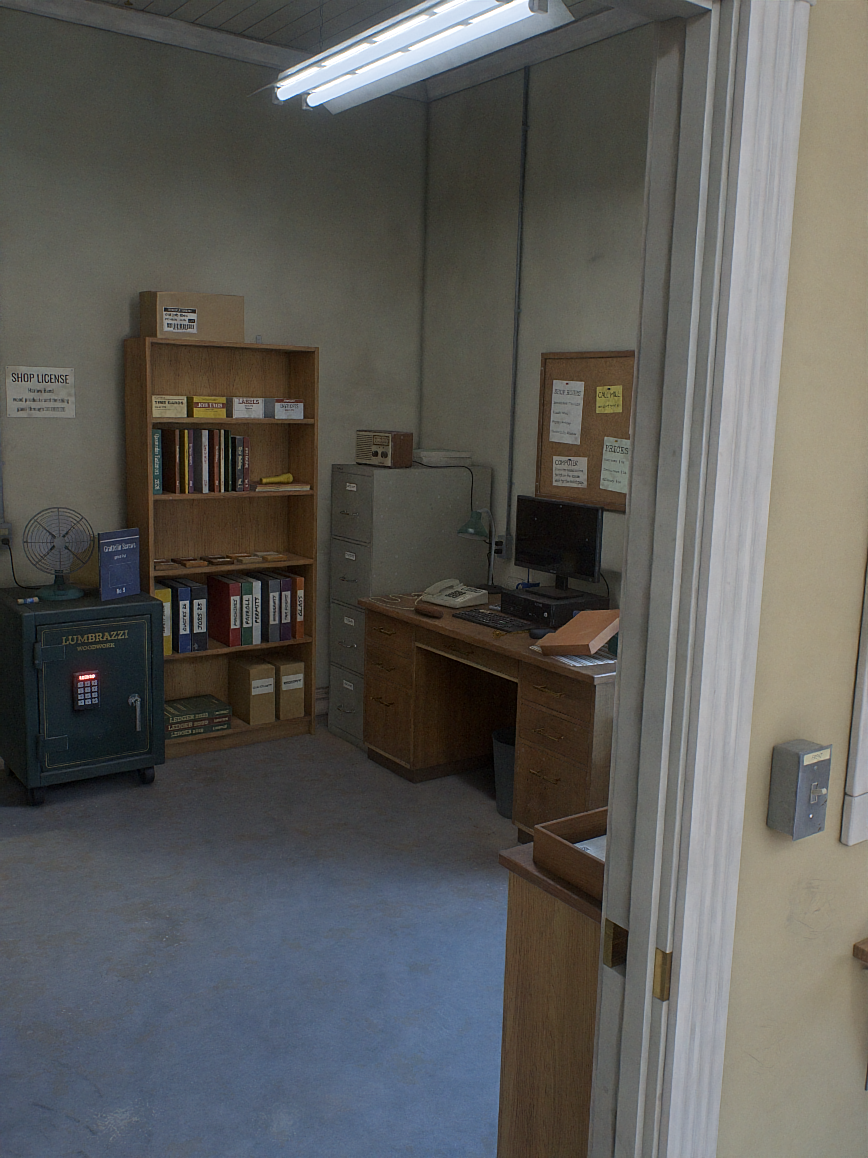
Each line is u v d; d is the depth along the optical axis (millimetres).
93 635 4136
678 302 1105
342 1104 2478
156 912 3359
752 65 1040
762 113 1060
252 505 5053
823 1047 1435
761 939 1309
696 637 1144
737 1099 1332
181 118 4614
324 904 3444
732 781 1203
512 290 4897
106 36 4382
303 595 4999
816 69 1121
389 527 4778
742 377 1103
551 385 4708
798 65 1077
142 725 4312
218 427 4892
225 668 5101
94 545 4259
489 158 4962
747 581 1156
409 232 5373
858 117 1174
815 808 1258
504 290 4943
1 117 4199
